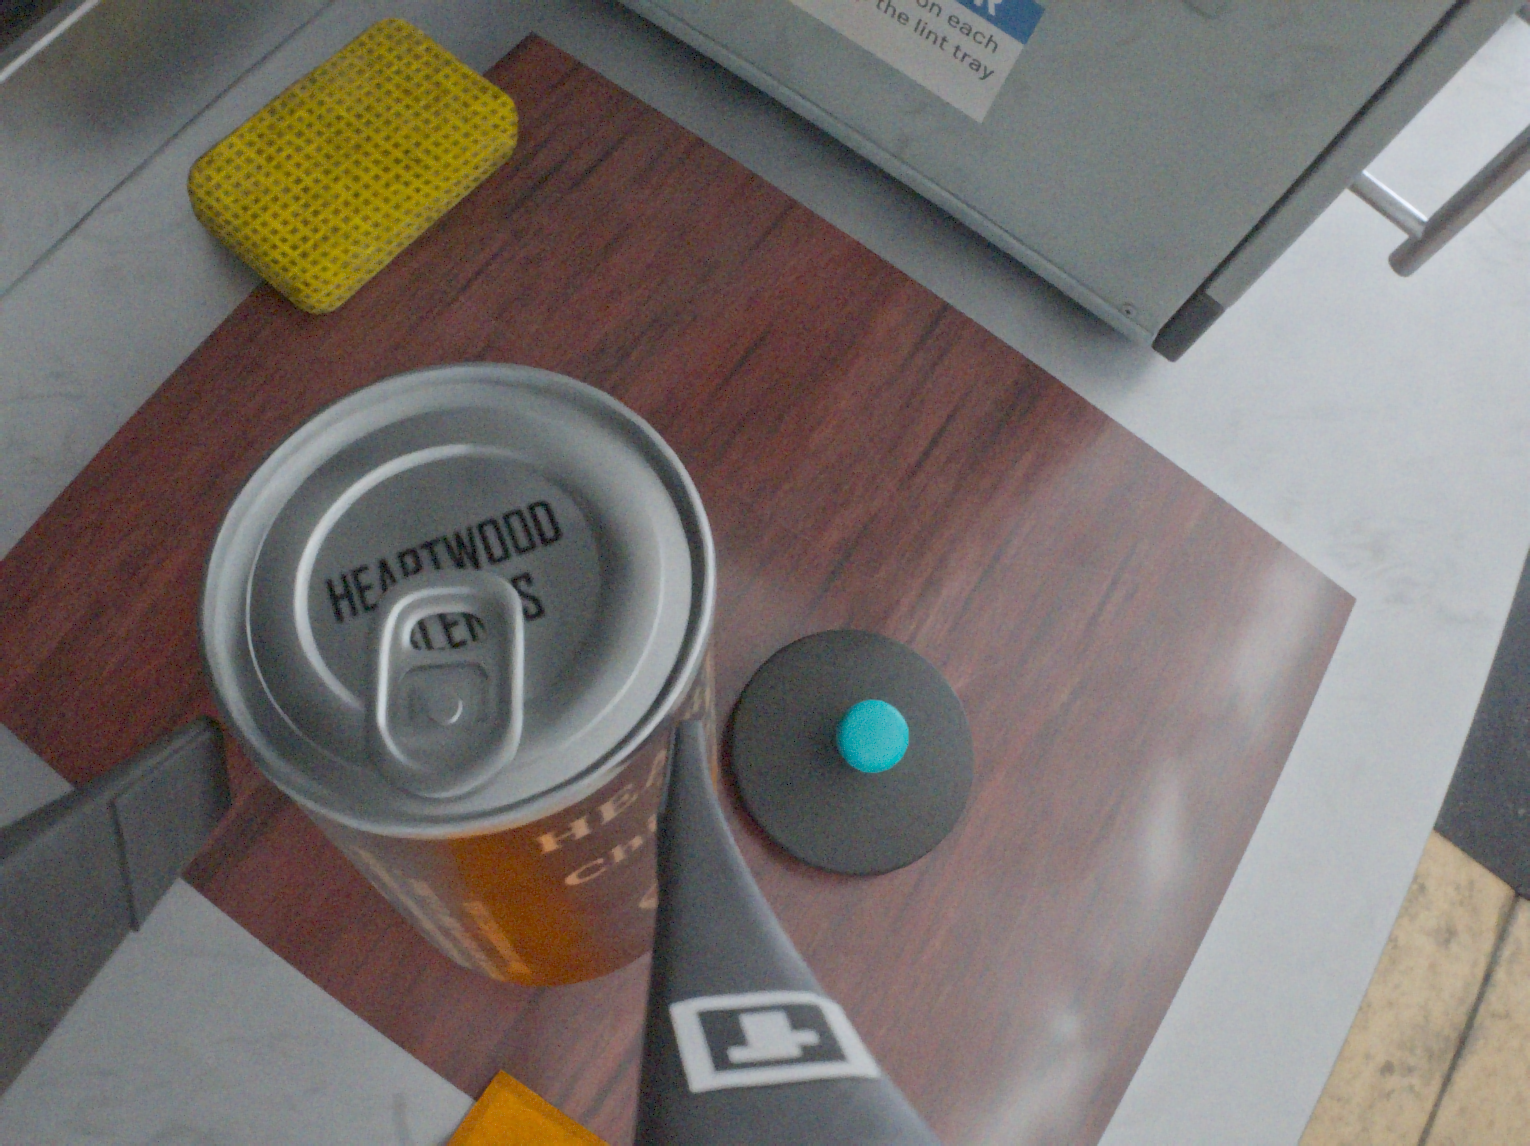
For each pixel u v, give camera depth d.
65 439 0.454
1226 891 0.493
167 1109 0.384
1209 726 0.517
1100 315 0.561
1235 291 0.504
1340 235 0.637
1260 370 0.591
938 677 0.483
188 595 0.445
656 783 0.189
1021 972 0.464
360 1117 0.398
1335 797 0.520
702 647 0.177
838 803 0.455
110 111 0.459
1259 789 0.512
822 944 0.452
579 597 0.182
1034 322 0.570
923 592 0.509
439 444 0.192
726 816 0.461
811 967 0.449
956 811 0.466
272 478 0.191
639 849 0.205
